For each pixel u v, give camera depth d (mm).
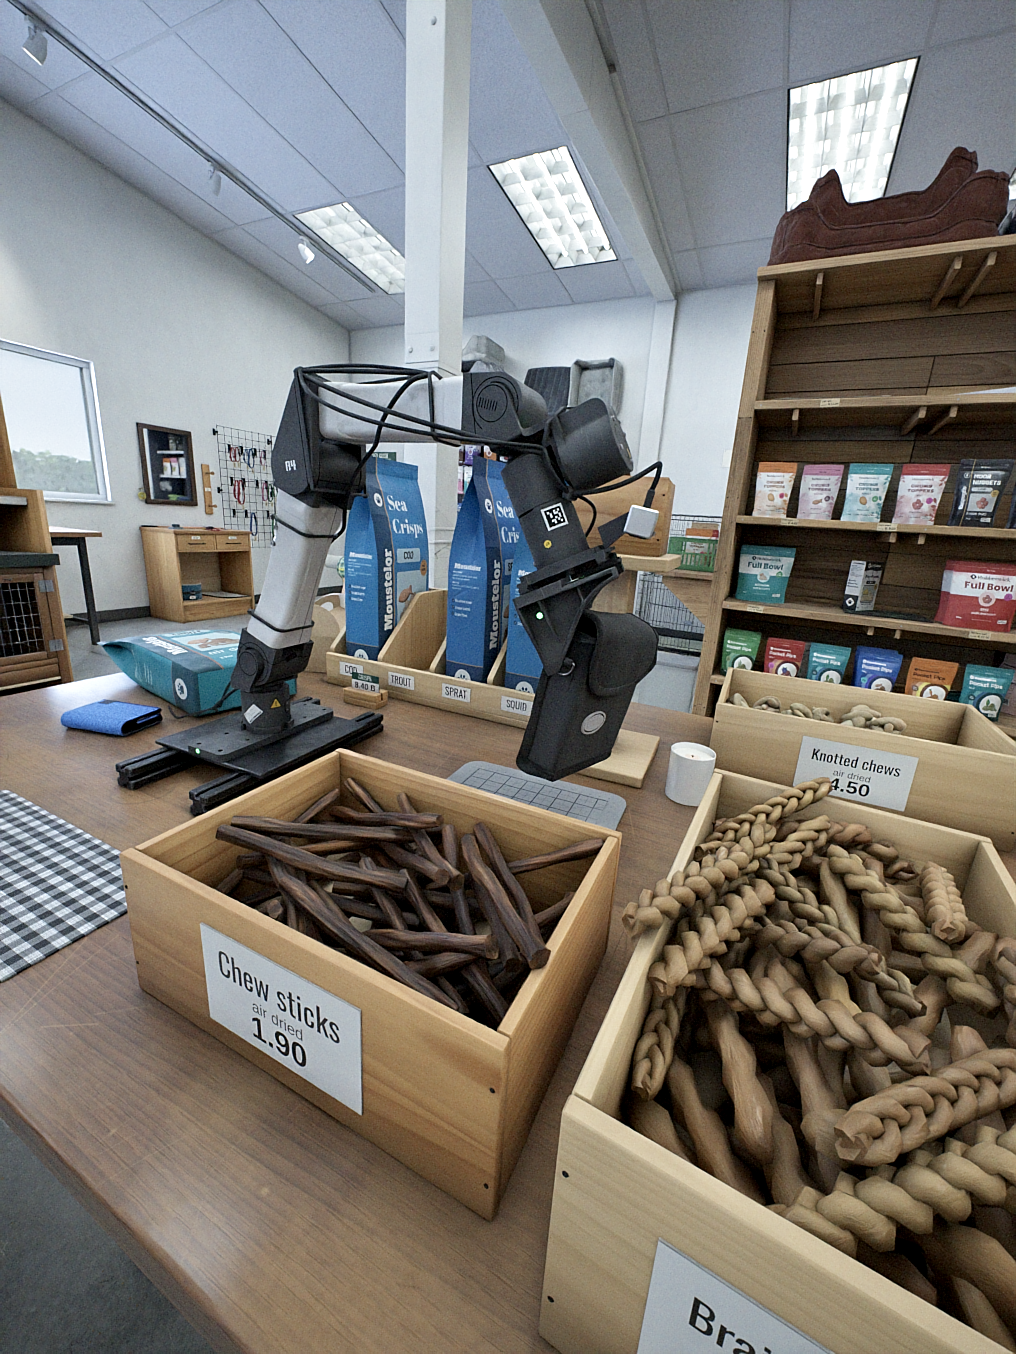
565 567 504
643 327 4911
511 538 997
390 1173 295
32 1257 762
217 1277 251
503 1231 274
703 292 4643
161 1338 696
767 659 2323
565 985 339
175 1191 281
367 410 562
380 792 527
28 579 2023
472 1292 251
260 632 685
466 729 916
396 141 3455
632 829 645
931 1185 192
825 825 418
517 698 926
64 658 2170
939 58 2562
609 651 533
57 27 2954
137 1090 327
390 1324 240
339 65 2976
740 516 2201
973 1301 206
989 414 1949
